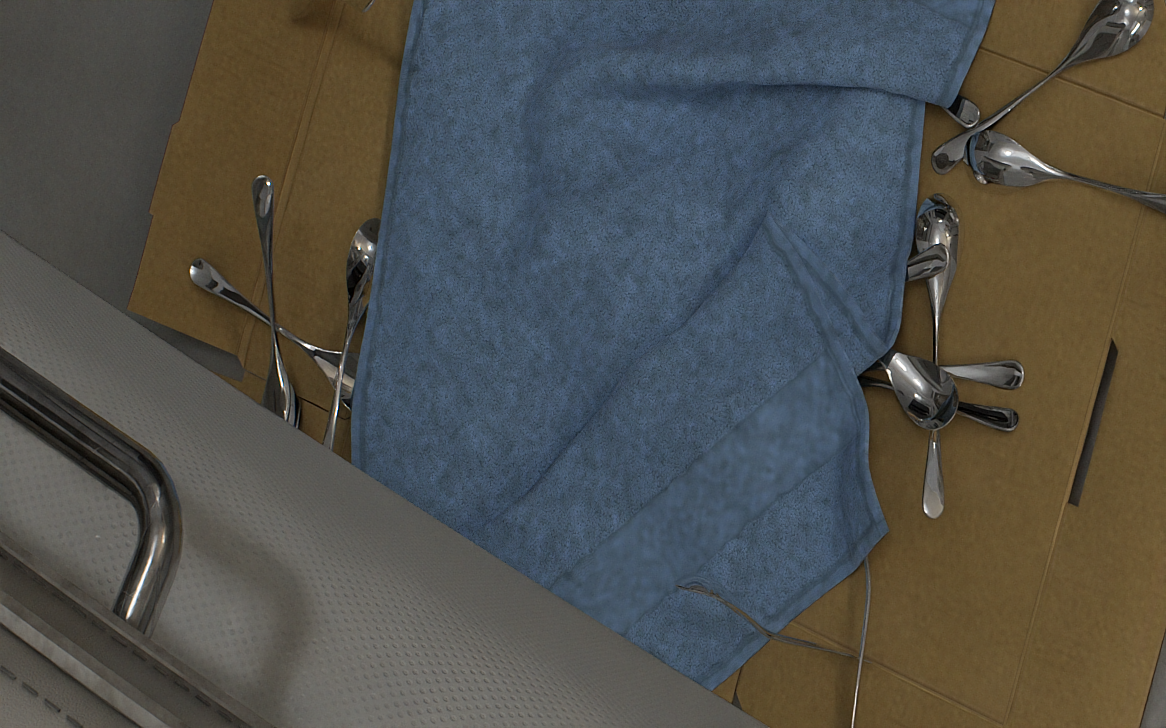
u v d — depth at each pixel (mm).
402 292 932
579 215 935
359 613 534
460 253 939
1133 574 902
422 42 949
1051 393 924
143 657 385
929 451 914
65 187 962
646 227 940
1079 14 933
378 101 961
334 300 957
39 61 965
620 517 928
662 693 614
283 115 949
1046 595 914
